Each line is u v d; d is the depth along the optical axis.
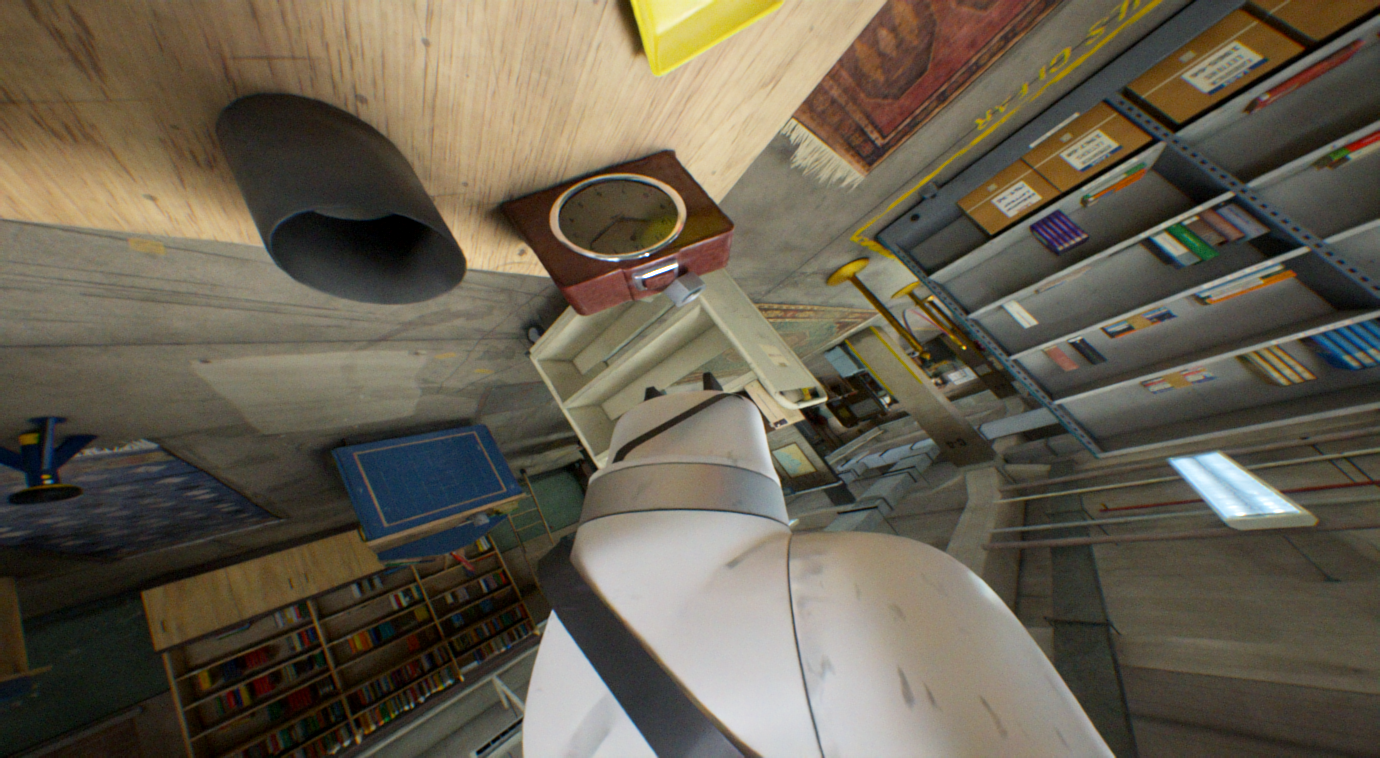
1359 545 1.988
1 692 1.787
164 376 1.135
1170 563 2.386
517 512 5.644
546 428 3.488
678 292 0.271
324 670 3.755
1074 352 1.901
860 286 2.463
